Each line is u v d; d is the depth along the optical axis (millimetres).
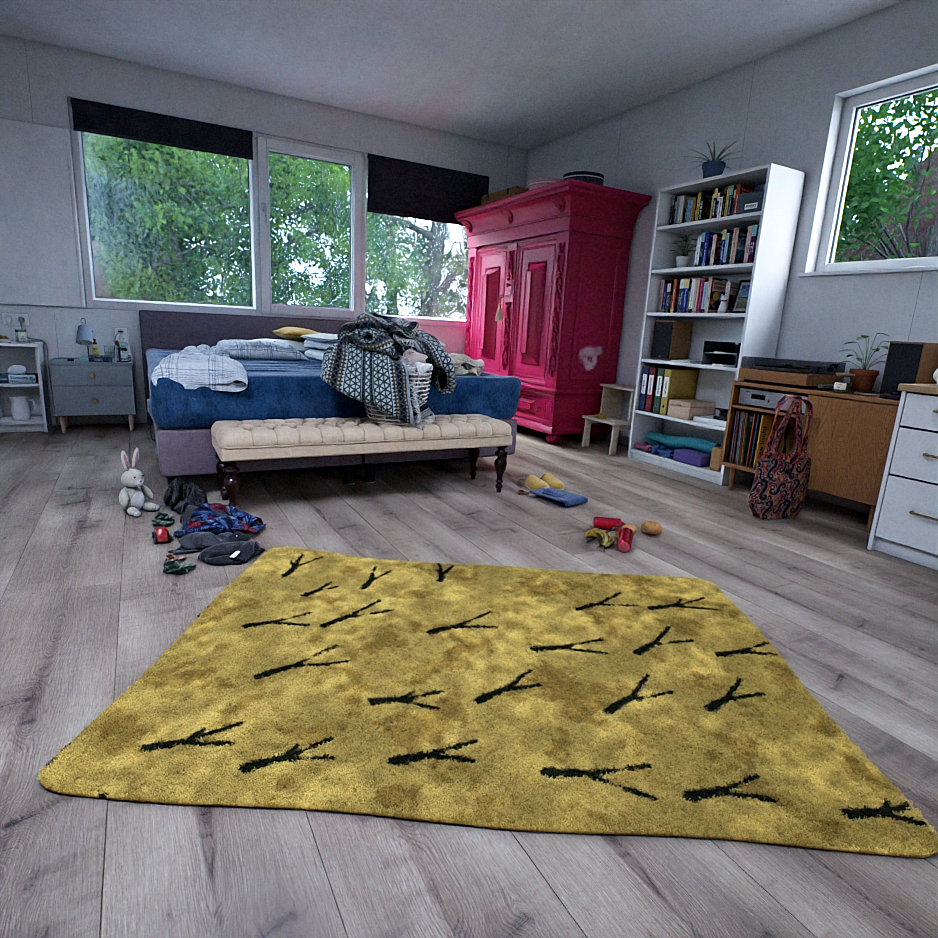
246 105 4600
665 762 1255
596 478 3738
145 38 3820
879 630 1917
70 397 4149
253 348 3998
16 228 4086
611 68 3911
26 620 1700
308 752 1230
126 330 4558
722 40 3459
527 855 1029
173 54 4041
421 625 1777
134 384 4677
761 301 3502
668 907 945
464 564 2276
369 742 1267
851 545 2730
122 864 968
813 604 2086
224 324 4774
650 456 4237
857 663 1710
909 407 2497
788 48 3480
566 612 1903
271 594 1920
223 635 1653
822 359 3438
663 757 1269
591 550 2494
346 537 2492
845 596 2167
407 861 1003
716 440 4094
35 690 1393
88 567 2069
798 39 3395
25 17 3608
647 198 4441
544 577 2170
